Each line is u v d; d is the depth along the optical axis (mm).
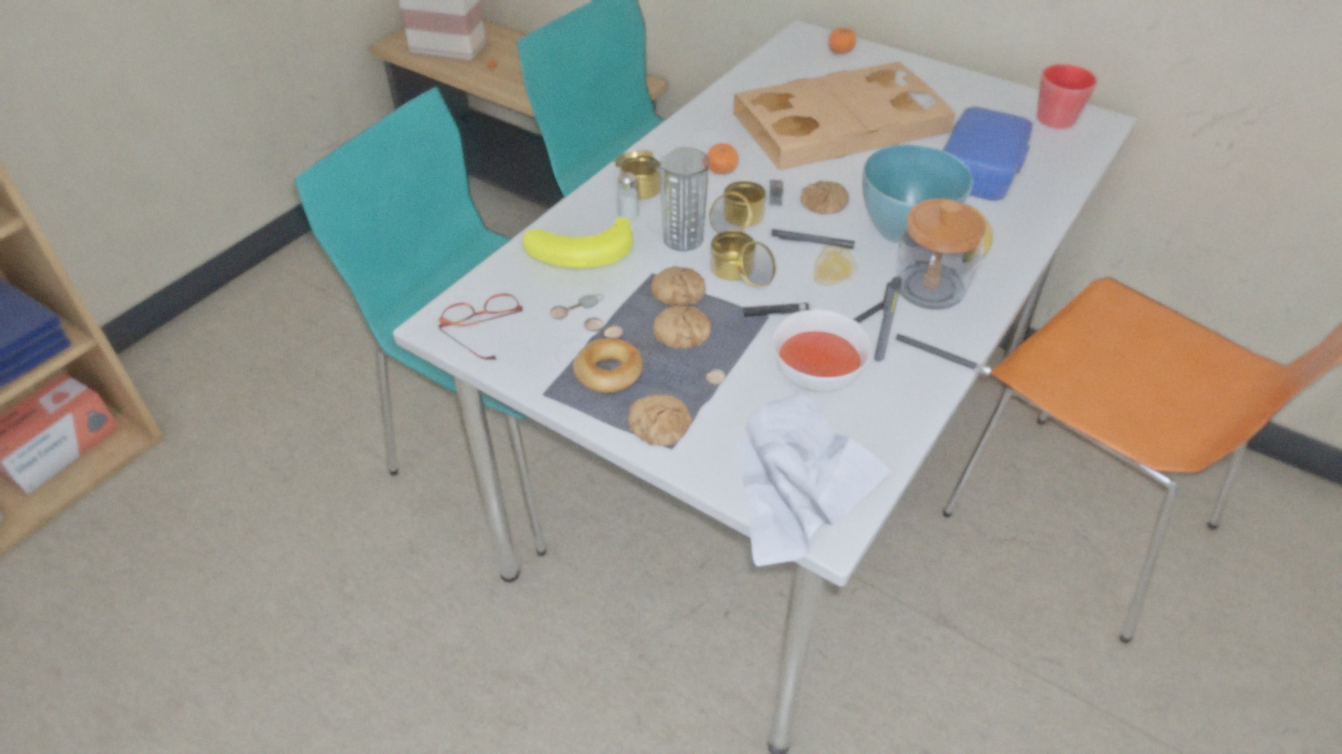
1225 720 1805
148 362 2486
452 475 2222
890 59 2122
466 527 2118
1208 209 1996
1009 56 2043
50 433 2153
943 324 1510
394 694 1844
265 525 2123
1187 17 1803
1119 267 2191
